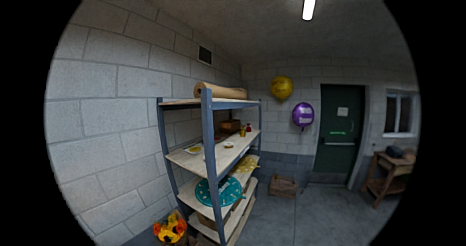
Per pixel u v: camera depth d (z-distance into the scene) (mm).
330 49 1024
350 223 584
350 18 427
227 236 608
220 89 680
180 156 653
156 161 623
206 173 486
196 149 772
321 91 1543
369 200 710
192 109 956
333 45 914
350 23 477
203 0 530
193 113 968
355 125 1256
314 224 837
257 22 802
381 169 806
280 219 1083
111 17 260
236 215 846
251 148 2085
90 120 274
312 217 959
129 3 312
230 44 1235
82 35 163
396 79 606
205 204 630
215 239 573
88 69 241
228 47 1313
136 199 433
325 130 1560
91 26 186
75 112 204
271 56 1568
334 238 519
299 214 1085
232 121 1285
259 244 758
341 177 1379
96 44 244
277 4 554
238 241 824
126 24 355
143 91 548
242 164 1224
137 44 457
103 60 302
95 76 281
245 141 960
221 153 723
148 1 407
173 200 695
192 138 957
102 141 325
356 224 517
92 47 231
